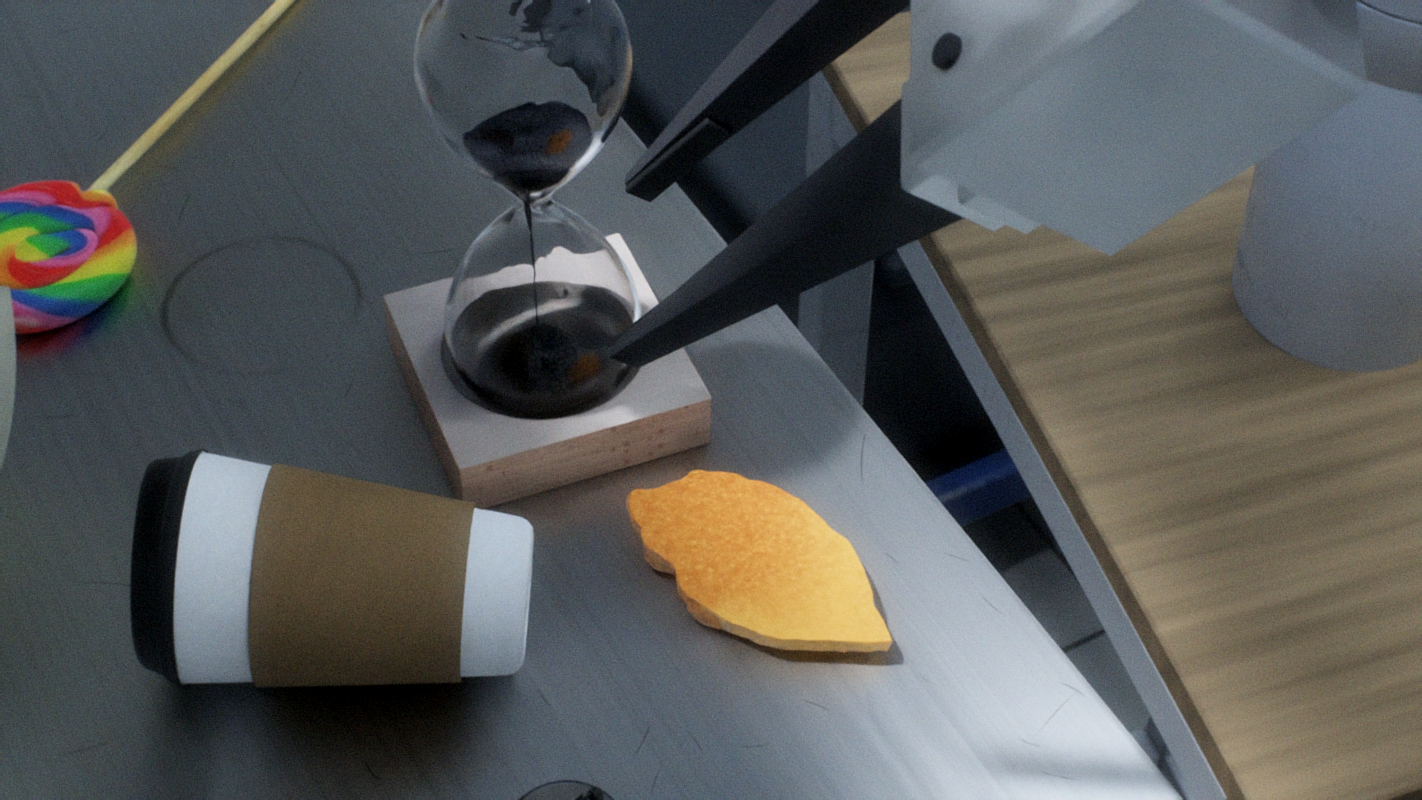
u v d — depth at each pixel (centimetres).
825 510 70.5
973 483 170.1
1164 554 84.5
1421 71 80.2
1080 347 91.8
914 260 99.7
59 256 76.1
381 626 62.0
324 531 62.0
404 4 87.9
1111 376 90.7
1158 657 82.3
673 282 77.3
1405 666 80.9
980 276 94.6
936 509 70.6
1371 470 87.4
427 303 73.6
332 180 80.8
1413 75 80.4
